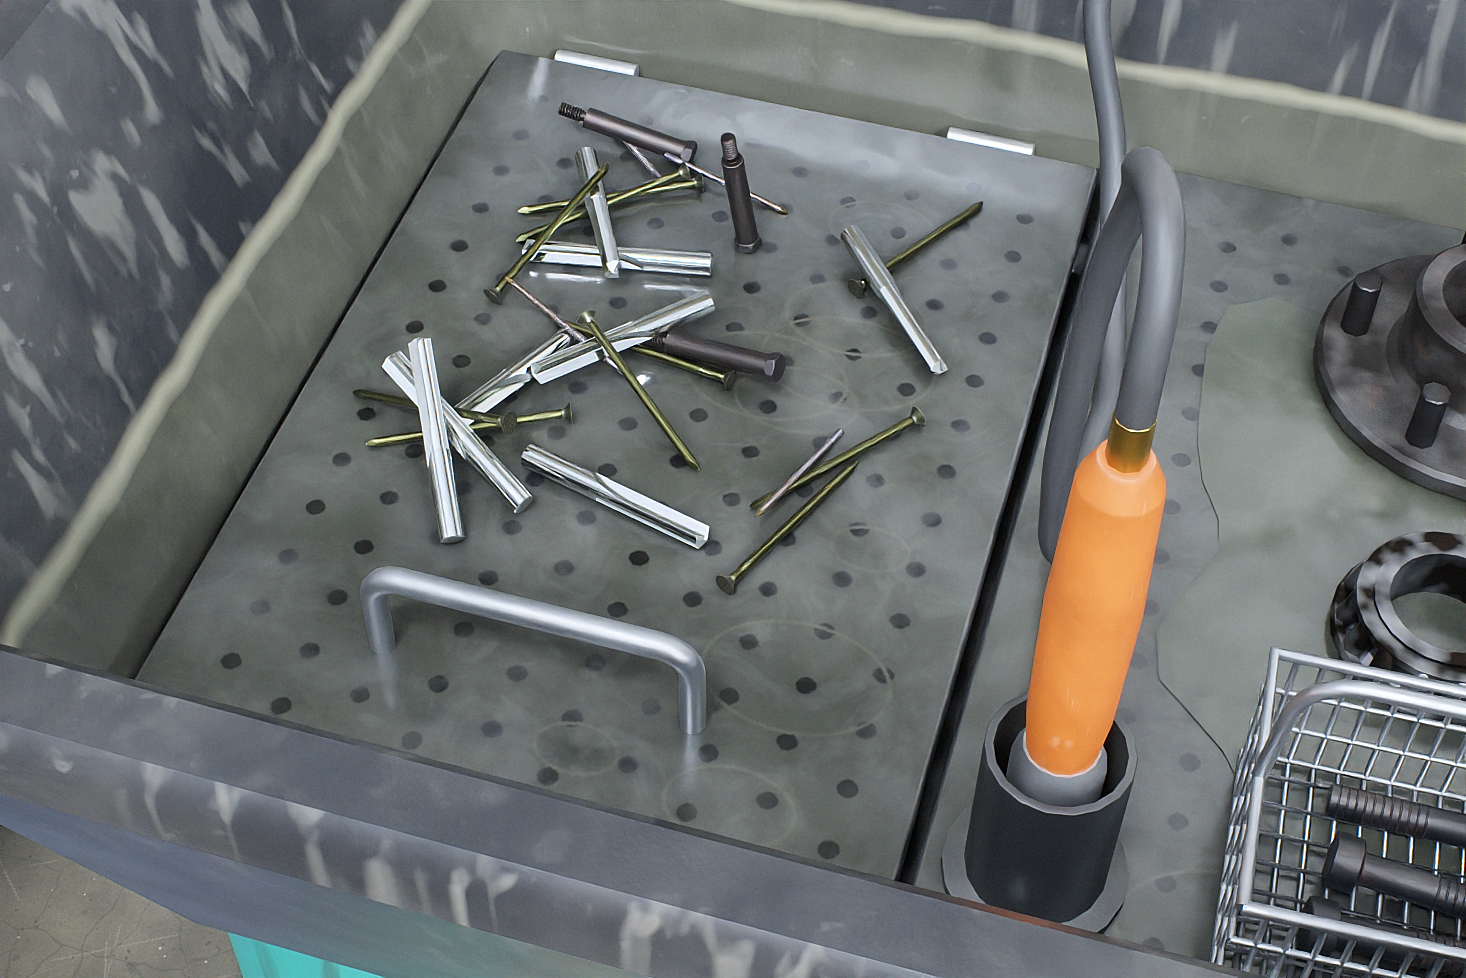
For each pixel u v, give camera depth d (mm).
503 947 639
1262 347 910
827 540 842
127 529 804
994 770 685
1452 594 824
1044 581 829
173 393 829
